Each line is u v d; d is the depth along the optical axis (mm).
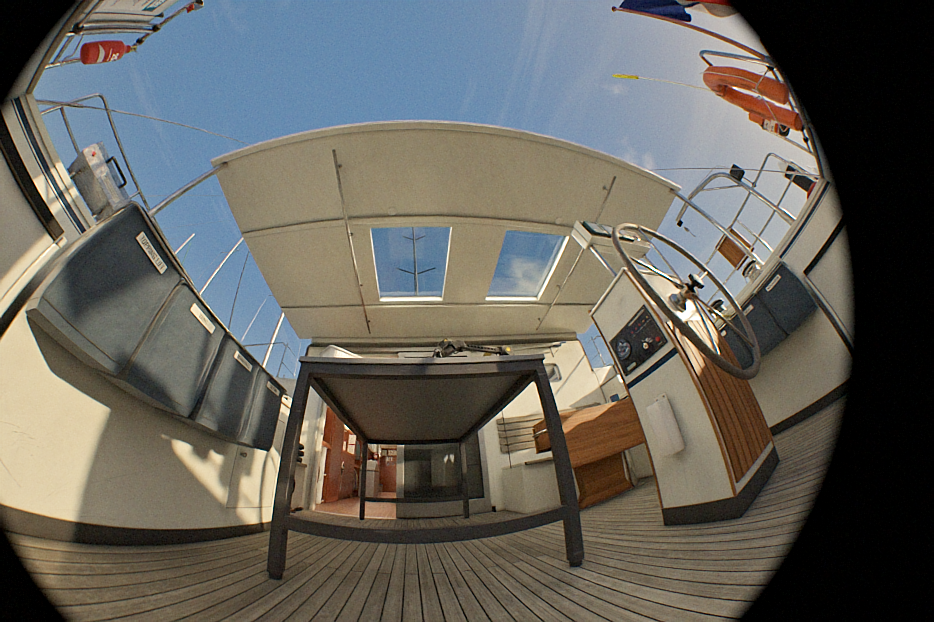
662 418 446
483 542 846
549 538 681
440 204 1712
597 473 1123
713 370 375
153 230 307
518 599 293
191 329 442
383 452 9749
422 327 2943
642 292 624
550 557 486
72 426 178
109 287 223
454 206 1719
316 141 1308
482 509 1745
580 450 1154
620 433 1165
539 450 1475
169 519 360
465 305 2582
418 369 853
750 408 242
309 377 850
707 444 284
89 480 175
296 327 2973
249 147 1241
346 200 1684
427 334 3059
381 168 1492
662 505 364
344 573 514
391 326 2931
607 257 1962
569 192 1507
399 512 1779
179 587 170
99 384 275
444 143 1340
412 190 1627
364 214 1785
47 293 106
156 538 282
